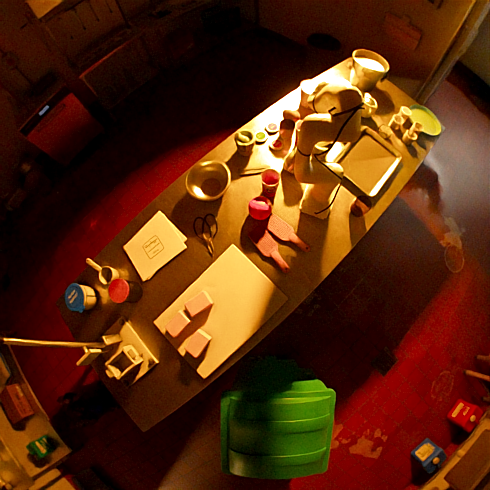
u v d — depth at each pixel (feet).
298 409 2.791
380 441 4.549
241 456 2.689
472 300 5.177
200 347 2.785
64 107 5.210
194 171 3.374
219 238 3.305
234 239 3.285
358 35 5.485
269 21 7.505
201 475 4.703
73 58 5.556
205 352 2.904
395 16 3.972
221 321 2.985
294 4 6.002
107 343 2.646
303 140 2.020
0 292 6.468
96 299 3.194
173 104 7.543
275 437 2.698
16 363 5.148
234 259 3.161
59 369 5.666
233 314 2.995
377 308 5.489
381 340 5.283
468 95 7.003
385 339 5.276
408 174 3.316
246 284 3.073
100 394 4.924
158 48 7.685
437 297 5.358
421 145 3.428
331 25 5.858
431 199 6.022
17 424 4.491
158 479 4.685
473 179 6.049
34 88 4.993
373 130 3.440
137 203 6.696
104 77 7.111
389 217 6.010
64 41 4.798
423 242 5.756
